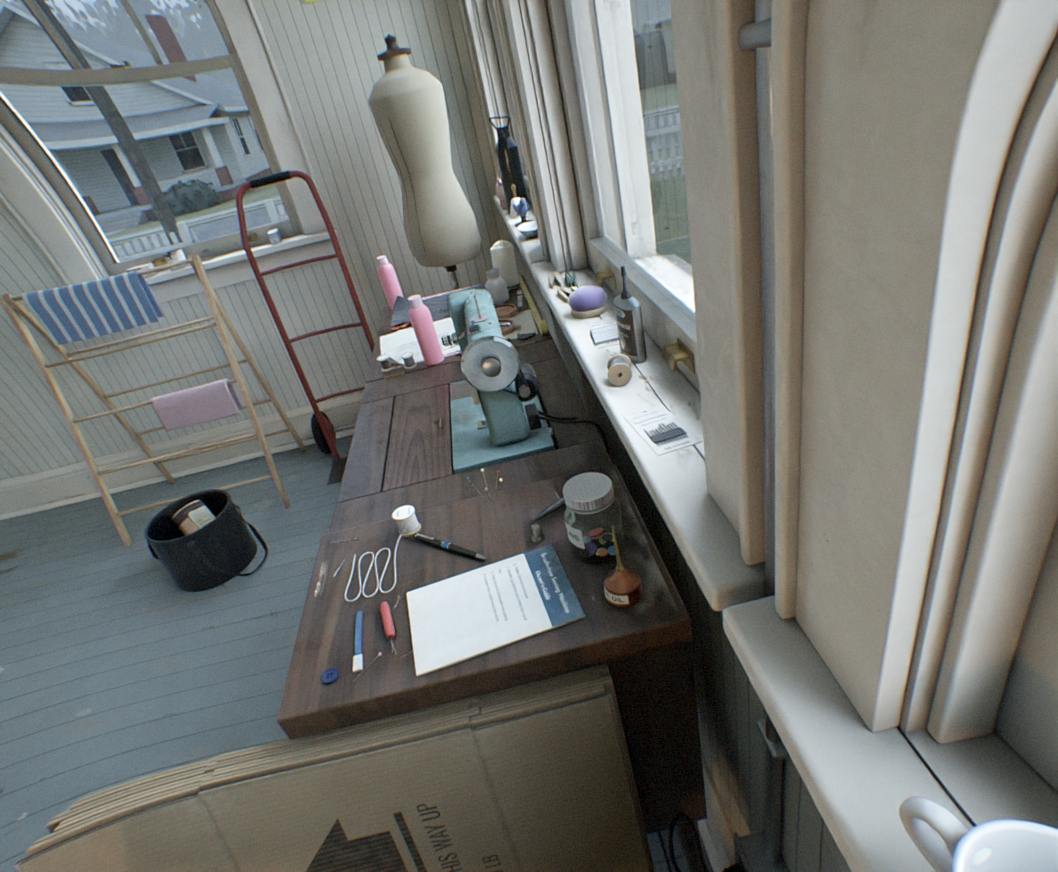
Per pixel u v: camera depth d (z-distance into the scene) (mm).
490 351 993
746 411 440
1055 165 210
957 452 270
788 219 313
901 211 239
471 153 2491
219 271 2554
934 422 263
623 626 698
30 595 2350
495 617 742
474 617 748
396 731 693
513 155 1948
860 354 293
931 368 249
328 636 774
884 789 350
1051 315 225
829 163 278
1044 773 344
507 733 689
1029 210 216
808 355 344
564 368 1368
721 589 505
